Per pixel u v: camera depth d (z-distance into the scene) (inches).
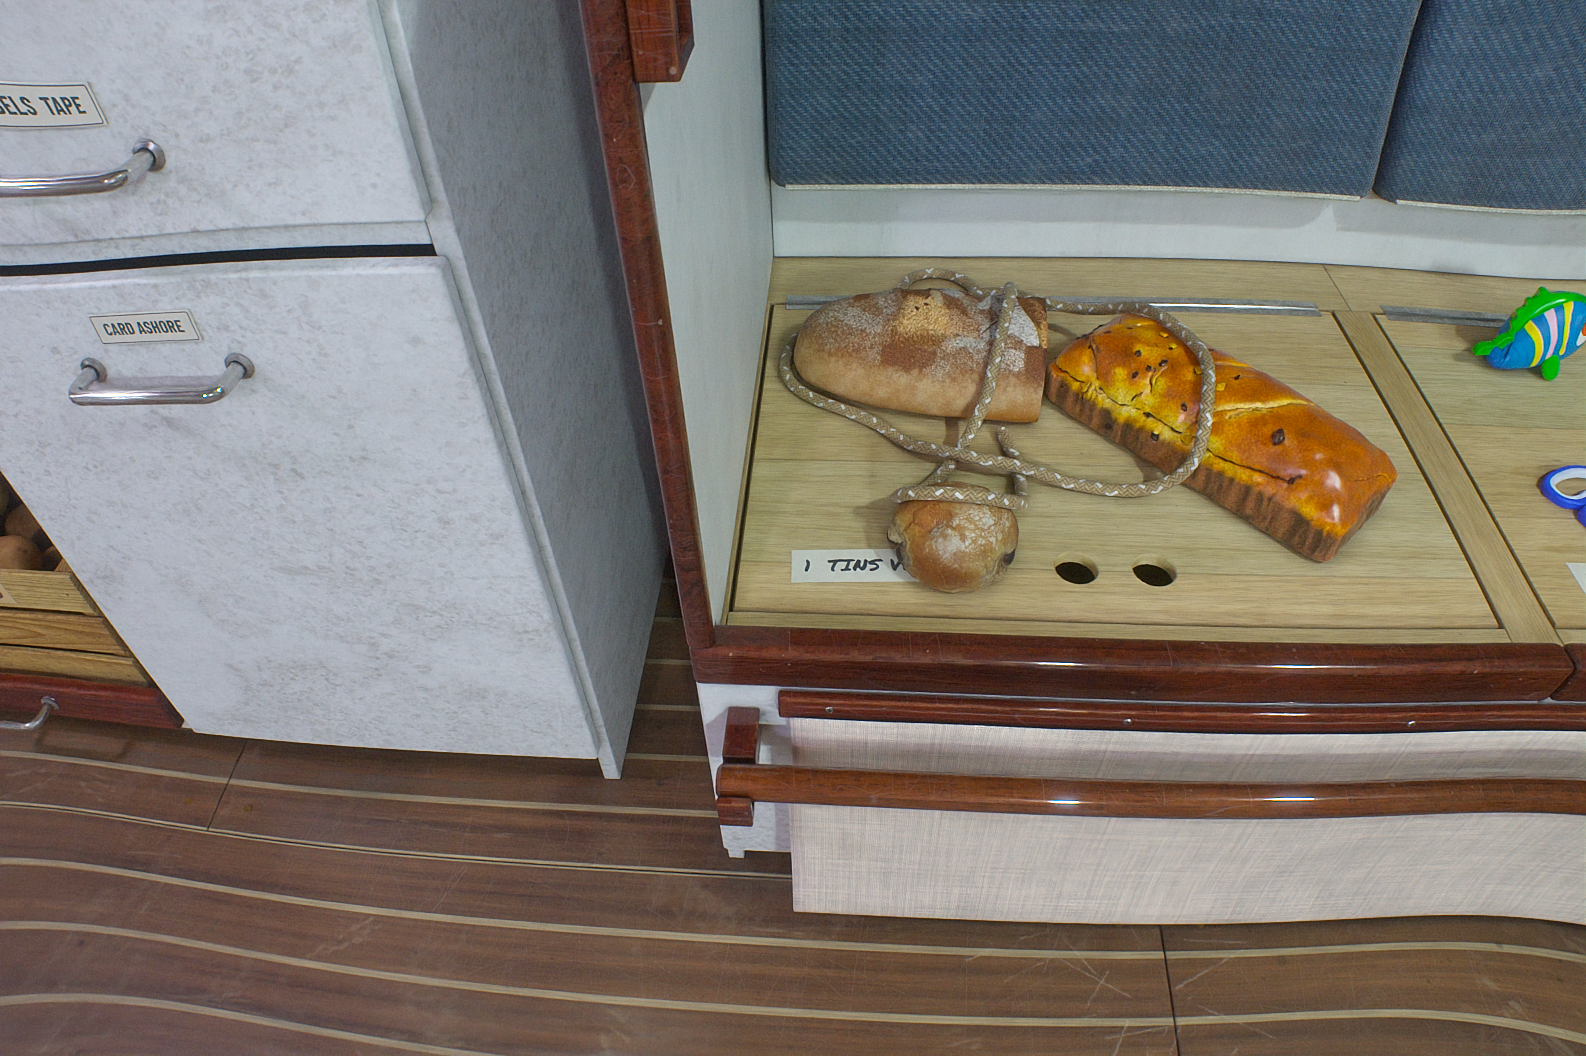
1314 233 41.96
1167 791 26.85
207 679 36.97
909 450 34.87
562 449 32.08
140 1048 33.34
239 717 38.81
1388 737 27.59
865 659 27.26
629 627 42.46
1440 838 28.34
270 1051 33.28
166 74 19.70
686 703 44.12
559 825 40.03
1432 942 34.43
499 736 38.09
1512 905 30.87
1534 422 34.83
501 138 25.92
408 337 24.53
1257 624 28.68
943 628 28.95
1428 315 39.96
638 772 41.68
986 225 43.06
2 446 28.46
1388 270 42.72
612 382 38.51
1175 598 29.48
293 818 40.50
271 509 29.56
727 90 28.24
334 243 23.59
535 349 29.18
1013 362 34.30
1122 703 28.06
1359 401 35.97
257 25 18.92
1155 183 38.62
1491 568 29.67
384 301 23.79
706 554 26.13
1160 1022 33.37
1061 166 38.42
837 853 30.82
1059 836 29.08
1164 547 31.01
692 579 25.30
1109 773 29.84
